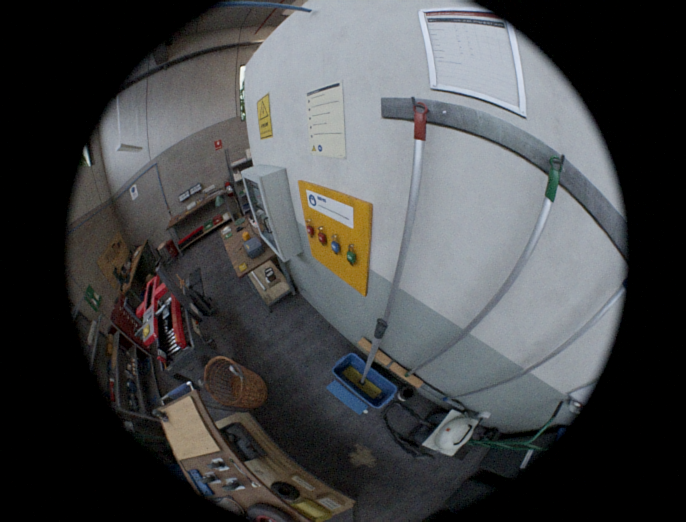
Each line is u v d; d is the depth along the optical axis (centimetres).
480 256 35.6
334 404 113.2
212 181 308.6
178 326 86.7
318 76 36.6
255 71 51.3
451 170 31.6
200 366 118.6
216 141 259.9
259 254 153.5
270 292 190.1
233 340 156.3
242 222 201.8
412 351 83.9
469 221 34.3
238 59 125.6
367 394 119.1
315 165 66.2
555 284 16.5
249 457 39.8
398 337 87.4
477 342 45.9
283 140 72.9
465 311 46.3
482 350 44.7
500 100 11.0
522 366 27.4
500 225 27.9
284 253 112.6
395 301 73.2
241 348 150.4
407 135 34.3
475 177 27.8
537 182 15.1
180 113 129.4
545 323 19.7
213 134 242.5
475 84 12.8
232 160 321.8
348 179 57.6
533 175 15.3
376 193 52.2
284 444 71.8
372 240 65.0
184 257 273.5
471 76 11.8
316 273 128.3
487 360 43.5
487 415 46.1
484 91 12.6
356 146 47.2
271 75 47.6
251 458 39.6
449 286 47.8
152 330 52.1
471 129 21.3
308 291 174.9
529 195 18.4
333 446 76.2
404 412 100.7
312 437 83.4
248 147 334.1
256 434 66.4
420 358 81.4
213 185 312.9
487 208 29.0
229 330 165.5
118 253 90.4
